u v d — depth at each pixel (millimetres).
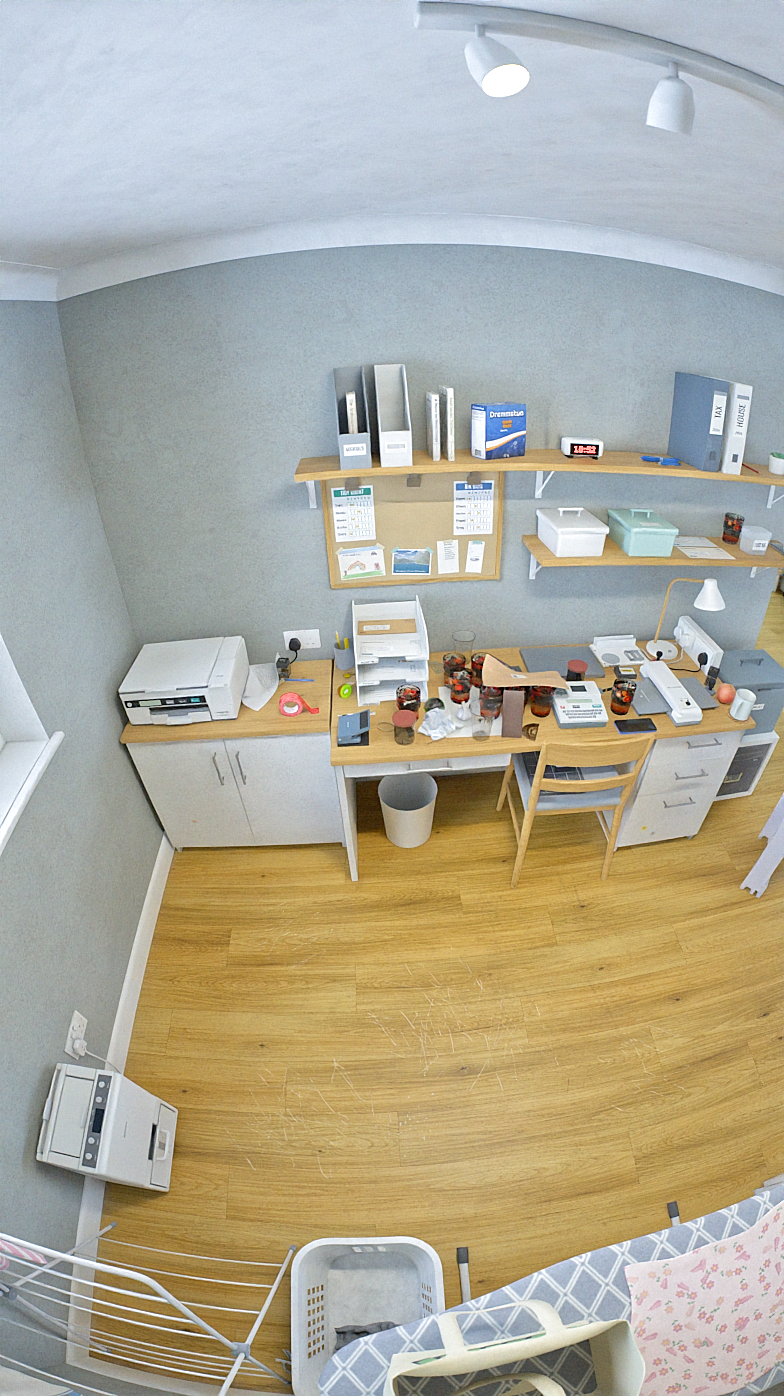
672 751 1863
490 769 2711
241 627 2205
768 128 377
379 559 2037
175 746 1988
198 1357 740
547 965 1847
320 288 1457
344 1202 1208
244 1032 1704
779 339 1466
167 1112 1350
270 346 1567
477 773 2718
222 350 1563
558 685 1806
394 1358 405
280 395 1671
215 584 2085
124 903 1866
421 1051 1625
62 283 1333
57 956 1366
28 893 1289
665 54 267
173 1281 953
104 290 1390
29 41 203
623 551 1843
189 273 1392
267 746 1999
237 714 1981
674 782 1967
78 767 1665
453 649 2302
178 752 2006
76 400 1612
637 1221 1032
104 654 1911
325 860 2339
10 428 1263
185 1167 1286
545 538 1882
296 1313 774
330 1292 958
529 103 502
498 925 2014
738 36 193
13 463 1300
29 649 1420
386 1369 402
